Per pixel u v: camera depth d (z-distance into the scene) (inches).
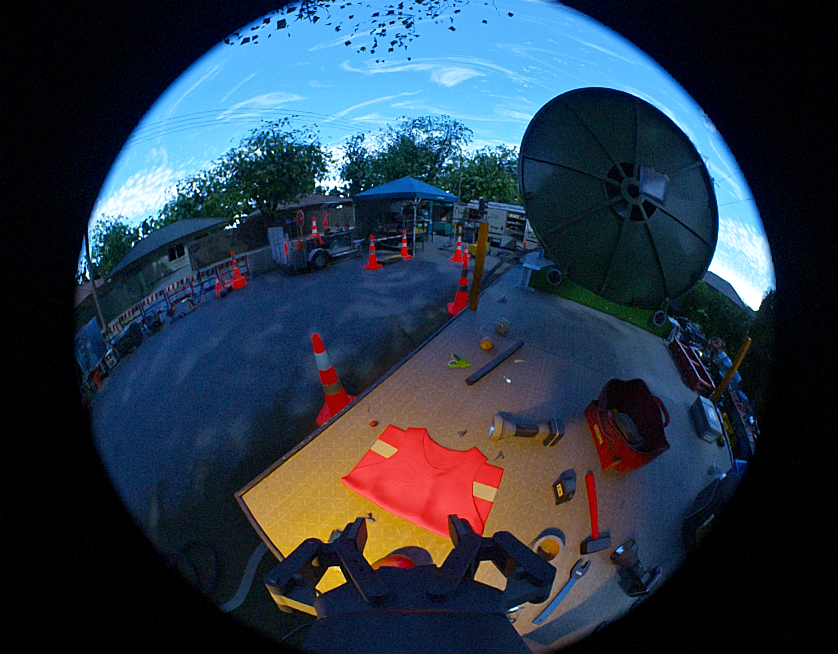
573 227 63.92
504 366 40.48
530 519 16.26
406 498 19.25
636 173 36.90
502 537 3.27
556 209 64.62
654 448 16.50
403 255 259.32
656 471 15.35
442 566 2.35
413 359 41.50
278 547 10.84
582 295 69.46
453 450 25.16
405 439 26.28
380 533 15.51
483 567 11.87
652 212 40.92
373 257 216.93
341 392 62.89
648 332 55.39
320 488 19.11
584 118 37.23
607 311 65.16
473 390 35.10
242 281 179.28
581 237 63.71
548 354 43.93
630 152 34.71
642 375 35.85
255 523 12.07
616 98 23.25
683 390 28.23
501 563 2.76
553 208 65.11
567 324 56.49
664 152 23.84
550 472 21.39
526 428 25.32
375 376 89.27
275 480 18.32
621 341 49.34
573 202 59.43
